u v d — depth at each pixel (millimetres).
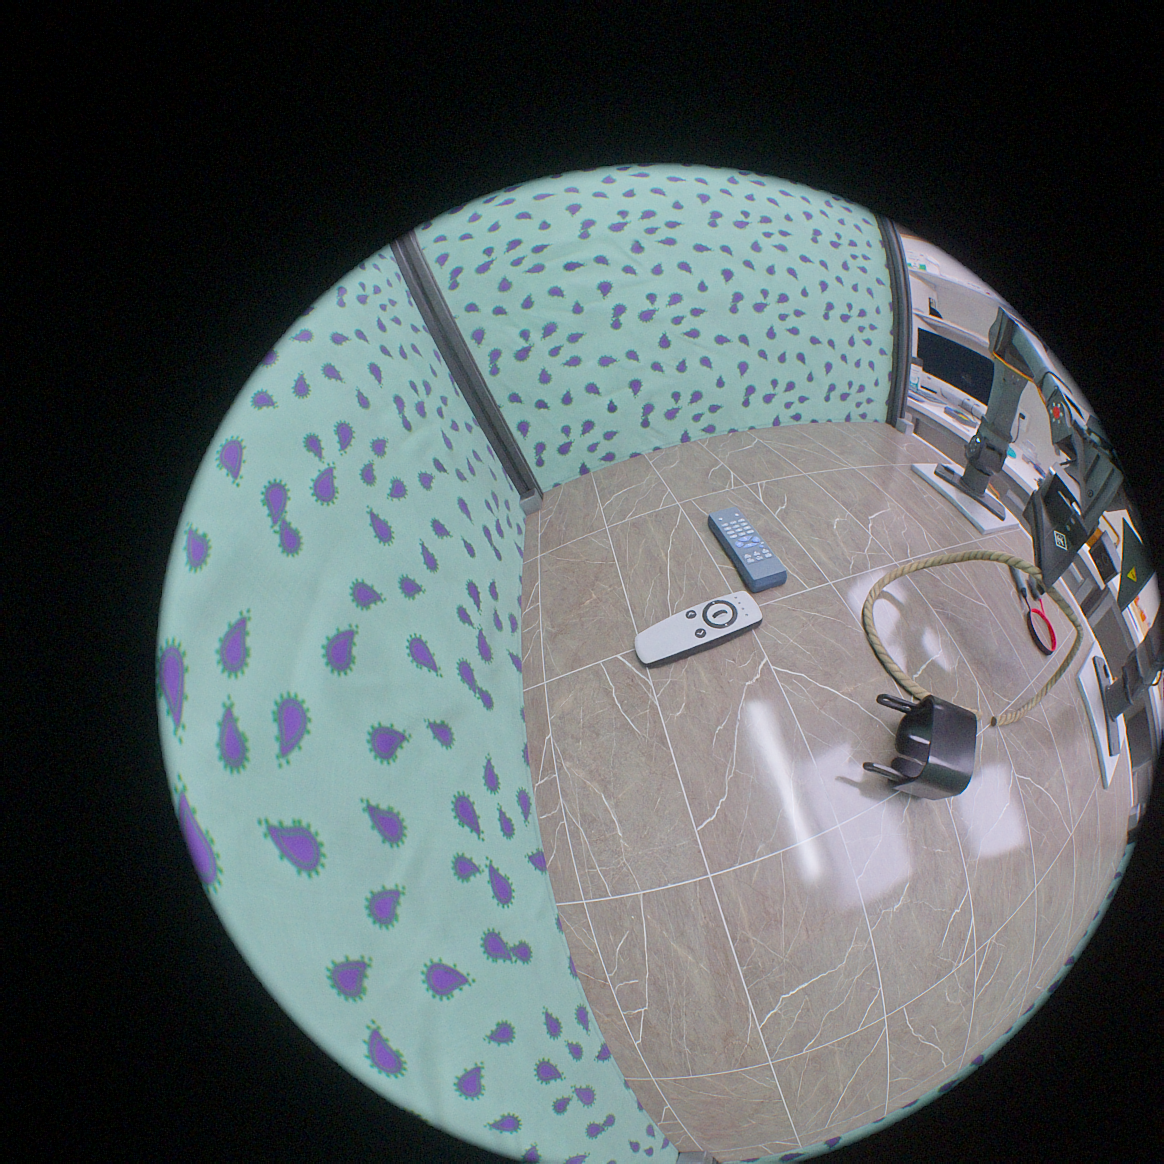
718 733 291
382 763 134
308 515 89
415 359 174
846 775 246
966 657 256
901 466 434
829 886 205
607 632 371
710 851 244
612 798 283
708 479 483
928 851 189
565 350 340
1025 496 408
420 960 85
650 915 226
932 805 207
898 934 160
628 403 470
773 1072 107
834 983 155
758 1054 127
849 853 214
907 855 195
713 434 567
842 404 505
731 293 269
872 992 135
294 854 50
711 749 286
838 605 324
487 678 291
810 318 305
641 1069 133
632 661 346
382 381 129
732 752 280
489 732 265
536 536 507
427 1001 67
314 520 96
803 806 244
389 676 161
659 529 440
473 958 121
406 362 158
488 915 159
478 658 284
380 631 160
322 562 107
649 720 311
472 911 148
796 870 220
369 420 130
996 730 210
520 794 276
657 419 514
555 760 312
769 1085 94
